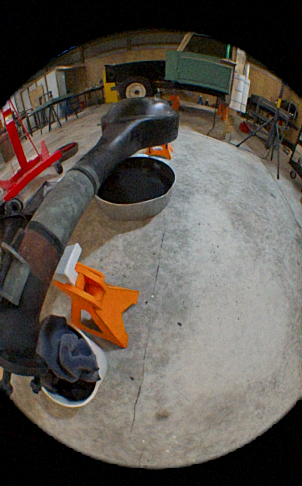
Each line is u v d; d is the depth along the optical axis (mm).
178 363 392
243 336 421
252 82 2670
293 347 350
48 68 2573
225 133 1351
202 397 320
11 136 541
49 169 1061
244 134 1892
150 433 248
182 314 479
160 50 2594
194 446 204
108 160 282
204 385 344
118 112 374
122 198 717
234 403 287
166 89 2114
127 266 569
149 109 369
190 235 646
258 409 245
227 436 208
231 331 437
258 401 266
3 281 99
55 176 964
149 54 2791
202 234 650
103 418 269
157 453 194
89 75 3498
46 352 200
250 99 1631
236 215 723
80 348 252
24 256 135
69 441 176
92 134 1503
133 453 191
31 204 193
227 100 1009
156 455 188
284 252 605
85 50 2355
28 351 107
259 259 585
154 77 1865
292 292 486
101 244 619
